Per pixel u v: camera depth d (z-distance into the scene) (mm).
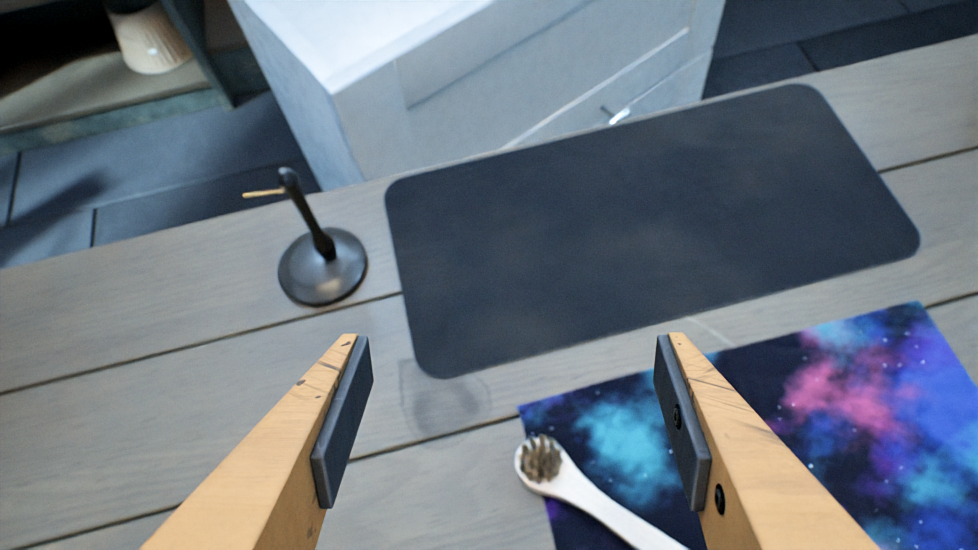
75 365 634
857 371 572
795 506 80
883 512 514
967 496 515
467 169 716
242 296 659
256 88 1886
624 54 1144
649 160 704
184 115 1874
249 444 93
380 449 570
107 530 553
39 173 1802
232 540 76
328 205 709
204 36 1757
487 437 568
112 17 1724
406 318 633
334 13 865
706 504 96
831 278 621
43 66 1873
